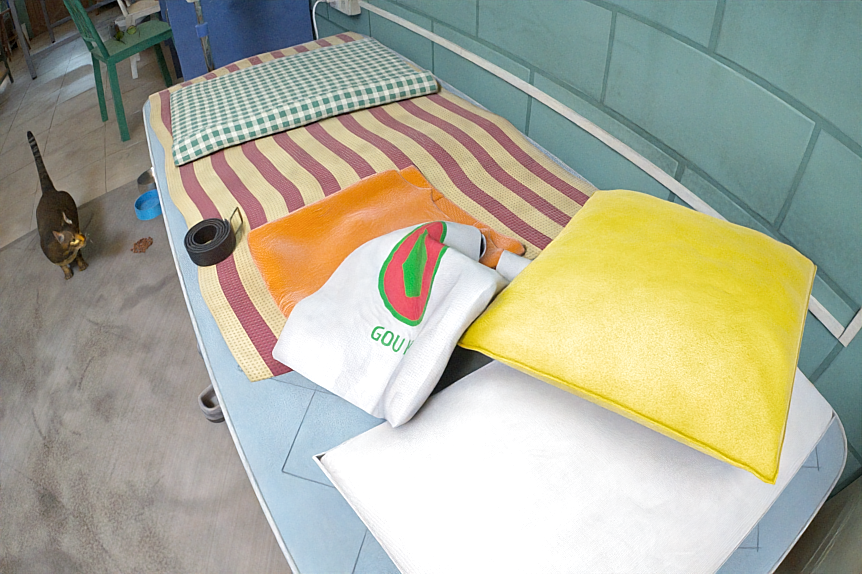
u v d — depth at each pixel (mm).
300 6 1921
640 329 444
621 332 451
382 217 845
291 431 610
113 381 1197
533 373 504
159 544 905
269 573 881
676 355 416
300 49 1466
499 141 1034
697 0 579
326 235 816
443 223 685
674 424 406
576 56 868
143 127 2178
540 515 414
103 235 1621
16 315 1365
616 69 795
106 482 996
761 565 440
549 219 861
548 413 480
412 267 688
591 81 865
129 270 1487
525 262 711
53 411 1121
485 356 679
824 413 487
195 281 795
